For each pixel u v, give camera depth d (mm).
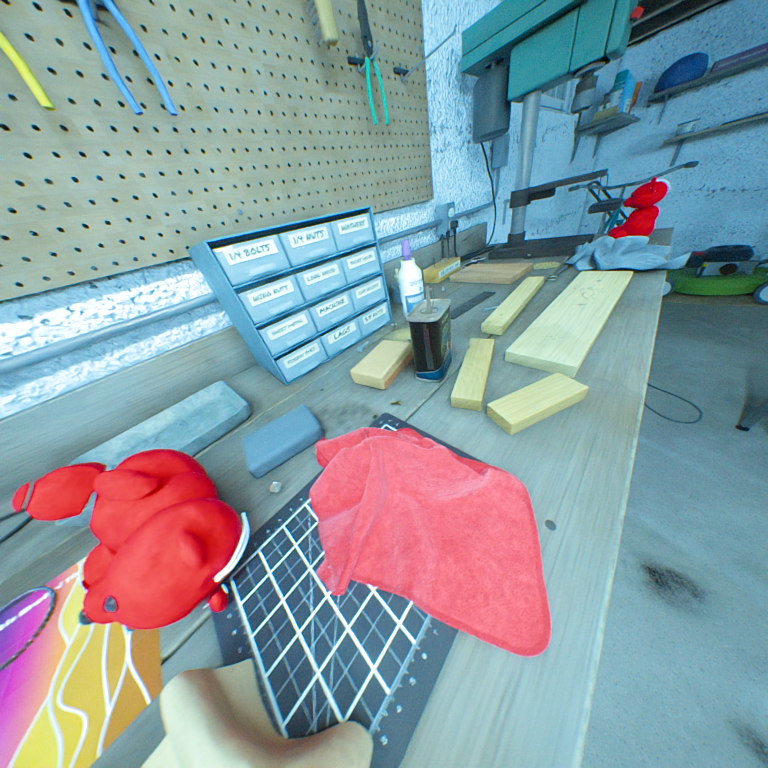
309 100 469
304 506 233
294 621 165
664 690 579
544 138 1356
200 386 483
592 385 288
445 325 327
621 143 2143
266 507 244
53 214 307
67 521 248
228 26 366
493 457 237
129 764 132
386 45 544
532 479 212
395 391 357
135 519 176
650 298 426
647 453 1037
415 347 332
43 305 341
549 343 346
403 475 217
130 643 175
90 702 154
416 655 141
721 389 1219
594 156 2180
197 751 100
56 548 257
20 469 351
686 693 570
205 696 117
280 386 440
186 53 345
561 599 149
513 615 147
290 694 139
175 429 390
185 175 380
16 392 346
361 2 448
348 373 428
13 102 269
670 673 595
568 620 142
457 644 143
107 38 298
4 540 277
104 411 395
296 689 140
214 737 104
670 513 853
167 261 394
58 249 317
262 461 267
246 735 111
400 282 540
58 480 172
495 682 129
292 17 416
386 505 211
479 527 186
